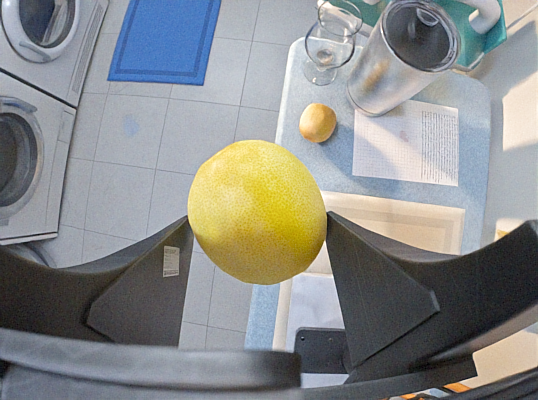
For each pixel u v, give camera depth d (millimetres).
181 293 122
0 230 902
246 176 111
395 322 73
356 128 428
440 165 428
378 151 427
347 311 115
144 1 1307
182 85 1310
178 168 1306
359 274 100
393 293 75
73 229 1301
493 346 382
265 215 111
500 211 433
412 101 428
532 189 363
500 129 449
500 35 337
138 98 1309
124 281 71
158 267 96
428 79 271
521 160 392
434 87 429
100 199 1303
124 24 1304
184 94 1309
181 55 1306
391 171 427
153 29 1307
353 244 105
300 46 429
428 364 66
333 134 428
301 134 407
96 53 1310
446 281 53
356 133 428
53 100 1103
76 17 1043
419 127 428
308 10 1316
